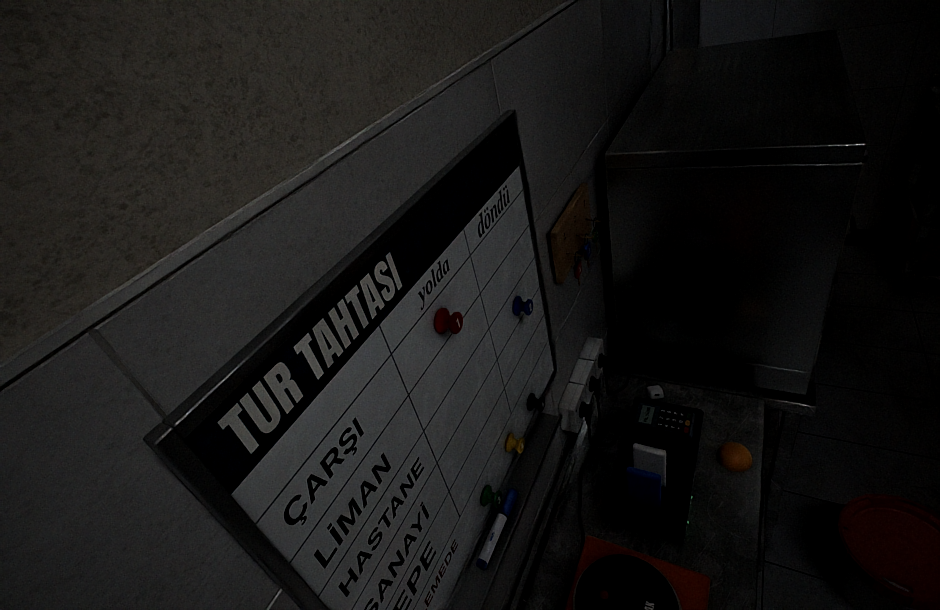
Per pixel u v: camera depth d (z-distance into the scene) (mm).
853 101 1073
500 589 943
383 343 532
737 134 1070
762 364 1301
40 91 269
